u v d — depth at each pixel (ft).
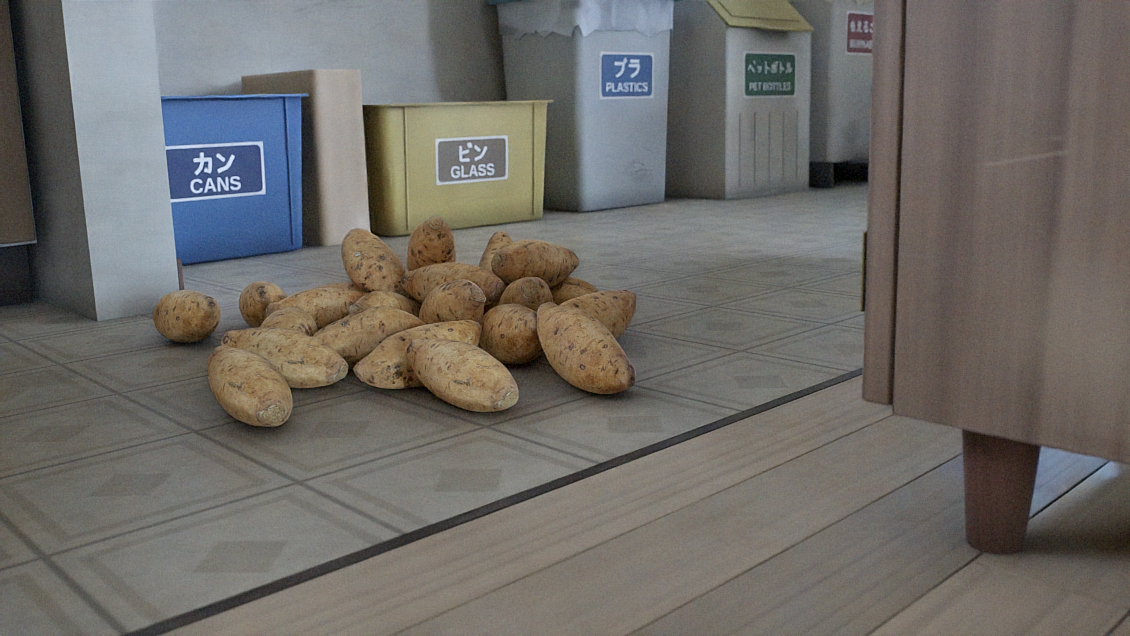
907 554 1.676
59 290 4.101
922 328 1.600
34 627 1.508
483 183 6.470
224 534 1.835
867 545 1.715
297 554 1.745
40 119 3.952
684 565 1.663
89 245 3.763
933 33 1.512
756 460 2.141
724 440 2.274
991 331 1.519
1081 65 1.368
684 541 1.755
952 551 1.681
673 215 6.910
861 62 8.755
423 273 3.254
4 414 2.627
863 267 1.668
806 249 5.165
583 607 1.532
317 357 2.733
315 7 6.729
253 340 2.768
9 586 1.644
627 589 1.586
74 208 3.816
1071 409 1.450
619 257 5.065
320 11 6.758
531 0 7.179
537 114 6.660
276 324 2.975
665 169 8.289
